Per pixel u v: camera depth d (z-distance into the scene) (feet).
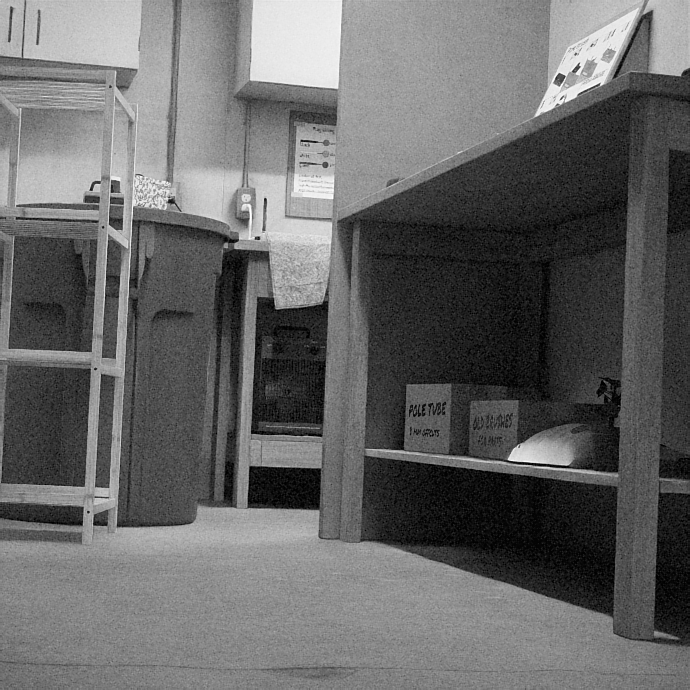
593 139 9.055
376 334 13.421
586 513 12.563
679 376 11.120
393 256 13.487
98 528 13.314
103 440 13.592
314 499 19.080
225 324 18.501
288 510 17.105
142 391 13.663
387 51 13.545
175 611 7.970
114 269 13.578
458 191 11.295
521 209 12.082
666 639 7.716
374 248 13.169
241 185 18.999
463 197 11.581
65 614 7.668
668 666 6.820
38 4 17.462
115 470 12.891
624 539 7.772
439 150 13.632
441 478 13.521
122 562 10.422
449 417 12.063
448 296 13.602
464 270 13.649
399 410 13.448
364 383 13.057
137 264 13.576
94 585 8.987
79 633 7.040
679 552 10.971
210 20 18.979
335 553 11.854
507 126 13.804
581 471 8.852
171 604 8.254
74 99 12.518
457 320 13.614
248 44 18.187
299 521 15.357
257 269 17.148
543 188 10.980
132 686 5.744
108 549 11.349
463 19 13.736
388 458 12.368
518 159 9.839
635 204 7.863
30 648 6.541
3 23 17.355
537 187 10.946
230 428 18.849
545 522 13.389
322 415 18.088
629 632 7.659
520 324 13.575
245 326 17.090
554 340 13.419
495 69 13.795
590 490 12.512
